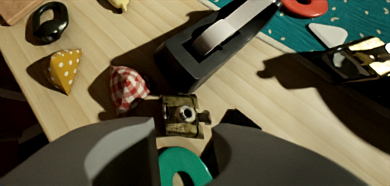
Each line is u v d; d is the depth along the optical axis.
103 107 0.232
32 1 0.331
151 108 0.225
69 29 0.305
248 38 0.224
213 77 0.236
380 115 0.195
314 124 0.197
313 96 0.211
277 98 0.214
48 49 0.289
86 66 0.265
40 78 0.264
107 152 0.059
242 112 0.211
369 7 0.262
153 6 0.310
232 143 0.052
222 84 0.230
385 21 0.248
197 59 0.240
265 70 0.233
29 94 0.253
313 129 0.195
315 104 0.207
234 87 0.226
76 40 0.291
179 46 0.206
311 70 0.227
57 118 0.231
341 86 0.213
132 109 0.216
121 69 0.230
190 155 0.188
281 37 0.254
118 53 0.270
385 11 0.256
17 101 1.096
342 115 0.198
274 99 0.214
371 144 0.183
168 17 0.294
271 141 0.057
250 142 0.054
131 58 0.264
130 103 0.209
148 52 0.266
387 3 0.262
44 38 0.273
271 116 0.206
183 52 0.201
